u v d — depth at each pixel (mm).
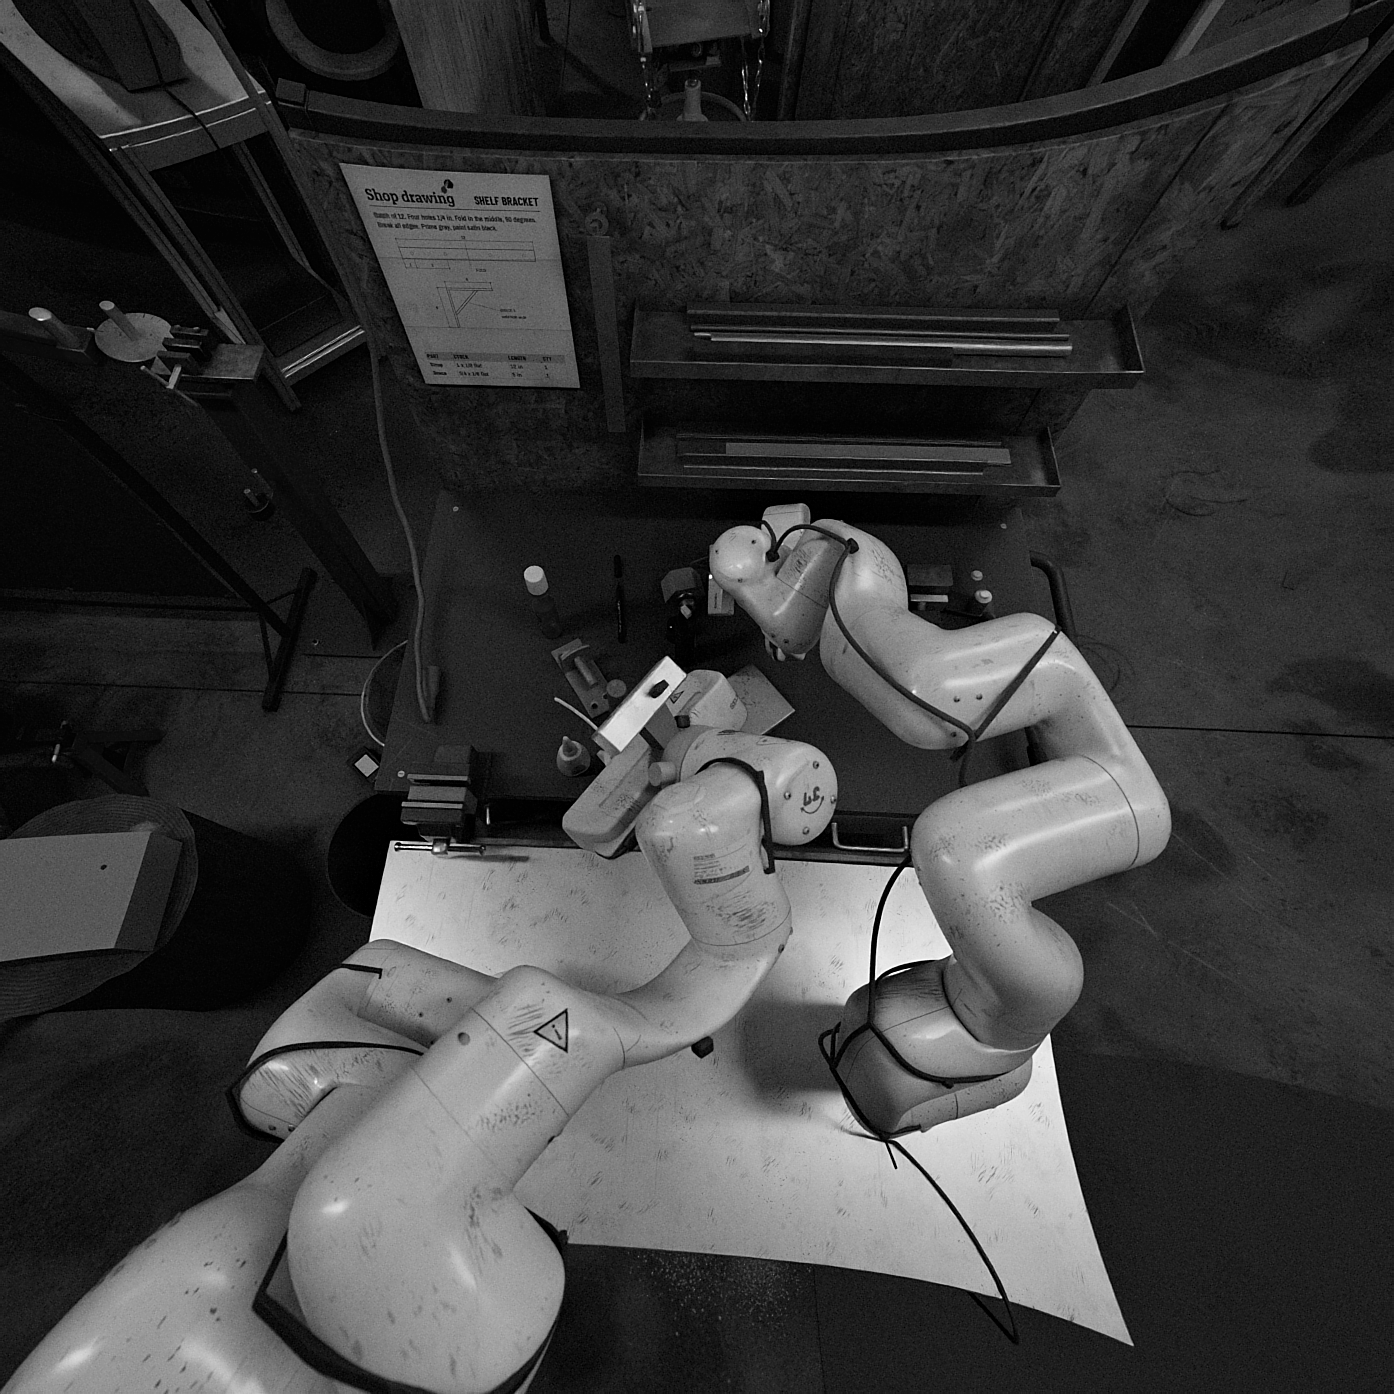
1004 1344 1468
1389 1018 1699
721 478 1023
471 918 1006
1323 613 2099
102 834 1325
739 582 780
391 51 2123
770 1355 1456
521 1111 382
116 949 1265
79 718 2023
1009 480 1036
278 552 2240
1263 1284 1525
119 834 1324
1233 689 2008
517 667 1105
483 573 1176
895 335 886
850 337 869
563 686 1091
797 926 995
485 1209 371
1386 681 2012
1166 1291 1508
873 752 1041
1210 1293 1513
